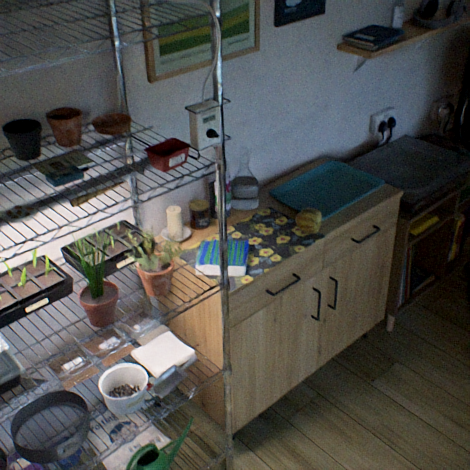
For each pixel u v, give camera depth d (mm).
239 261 2066
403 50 2893
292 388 2658
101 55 1837
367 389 2657
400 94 3020
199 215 2271
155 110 2044
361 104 2830
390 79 2912
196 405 2584
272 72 2354
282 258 2122
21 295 1725
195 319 2206
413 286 2987
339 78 2647
